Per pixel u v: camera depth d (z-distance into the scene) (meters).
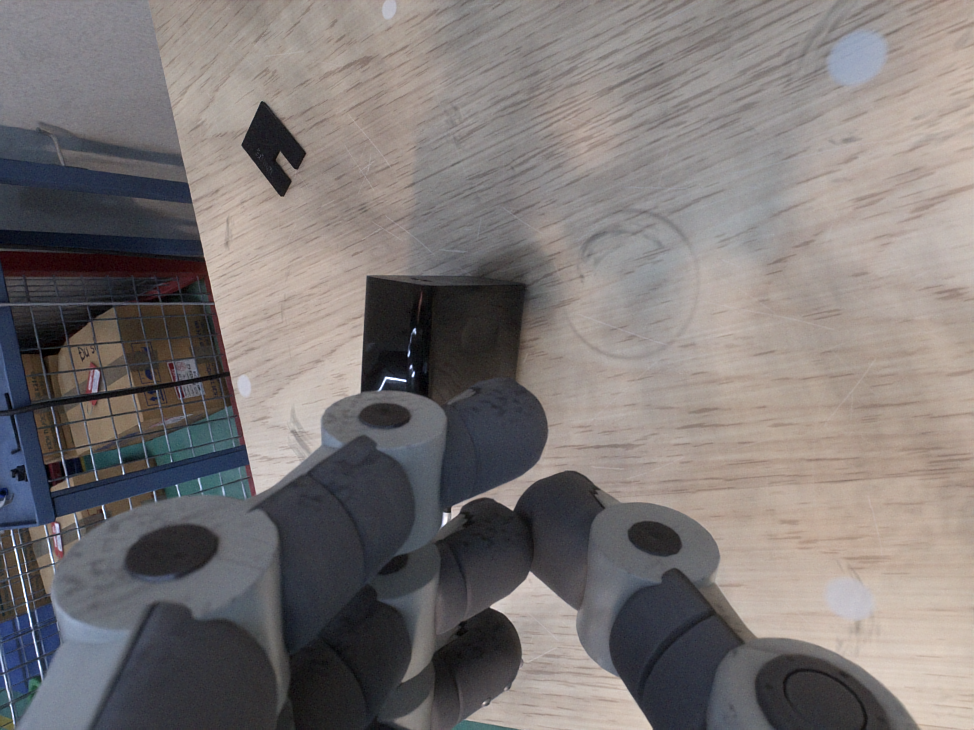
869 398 0.181
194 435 1.846
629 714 0.236
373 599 0.109
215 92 0.332
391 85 0.266
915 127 0.168
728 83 0.192
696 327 0.206
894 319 0.176
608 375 0.225
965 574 0.173
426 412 0.110
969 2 0.159
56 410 1.778
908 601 0.181
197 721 0.056
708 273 0.202
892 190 0.172
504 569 0.129
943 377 0.171
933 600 0.178
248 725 0.060
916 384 0.174
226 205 0.338
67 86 0.780
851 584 0.189
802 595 0.197
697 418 0.209
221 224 0.342
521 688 0.263
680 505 0.216
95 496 0.800
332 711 0.094
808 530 0.194
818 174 0.182
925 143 0.167
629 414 0.223
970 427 0.169
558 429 0.239
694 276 0.205
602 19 0.212
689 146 0.201
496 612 0.151
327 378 0.309
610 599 0.122
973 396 0.168
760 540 0.202
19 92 0.771
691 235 0.204
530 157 0.233
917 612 0.181
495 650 0.142
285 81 0.301
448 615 0.121
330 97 0.286
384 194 0.275
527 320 0.242
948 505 0.174
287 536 0.079
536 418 0.121
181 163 1.062
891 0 0.168
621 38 0.209
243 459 0.974
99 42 0.711
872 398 0.181
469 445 0.110
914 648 0.182
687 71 0.199
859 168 0.176
